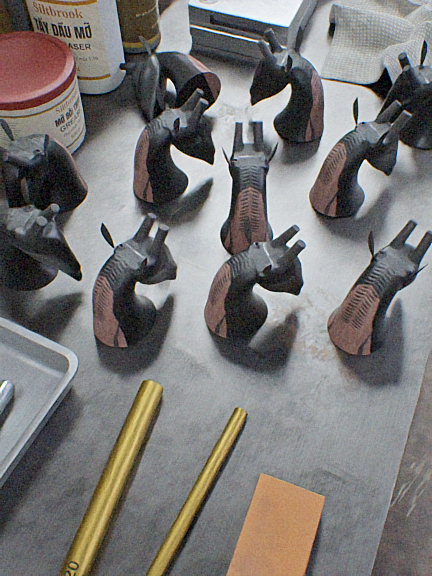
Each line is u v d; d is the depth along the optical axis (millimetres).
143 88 677
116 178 633
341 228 599
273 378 506
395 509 1221
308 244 587
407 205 617
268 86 638
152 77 675
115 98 704
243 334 524
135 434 459
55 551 430
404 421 487
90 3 613
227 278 478
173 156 653
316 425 484
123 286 471
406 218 607
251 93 664
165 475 460
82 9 615
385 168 602
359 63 743
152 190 603
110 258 475
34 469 462
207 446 473
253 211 535
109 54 672
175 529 427
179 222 601
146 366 511
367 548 433
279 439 477
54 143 559
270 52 608
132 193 622
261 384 503
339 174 568
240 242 563
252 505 424
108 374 507
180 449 471
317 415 488
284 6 714
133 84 689
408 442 1299
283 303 548
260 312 529
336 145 565
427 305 549
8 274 542
